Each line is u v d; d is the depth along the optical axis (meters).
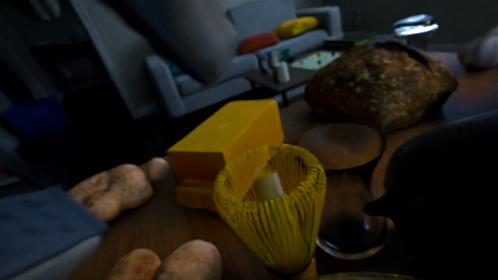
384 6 2.856
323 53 1.972
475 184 0.130
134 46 2.884
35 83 4.518
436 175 0.141
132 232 0.294
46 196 0.059
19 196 0.055
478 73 0.421
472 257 0.131
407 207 0.149
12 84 4.913
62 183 2.153
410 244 0.152
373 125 0.322
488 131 0.139
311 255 0.161
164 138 2.451
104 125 3.196
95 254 0.280
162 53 0.060
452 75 0.341
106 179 0.339
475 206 0.128
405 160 0.160
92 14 2.667
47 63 5.051
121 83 2.941
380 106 0.314
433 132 0.162
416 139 0.167
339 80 0.356
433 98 0.325
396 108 0.312
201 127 0.334
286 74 1.619
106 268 0.261
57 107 3.570
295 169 0.320
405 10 2.675
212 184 0.294
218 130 0.312
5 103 3.498
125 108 3.629
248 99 2.824
